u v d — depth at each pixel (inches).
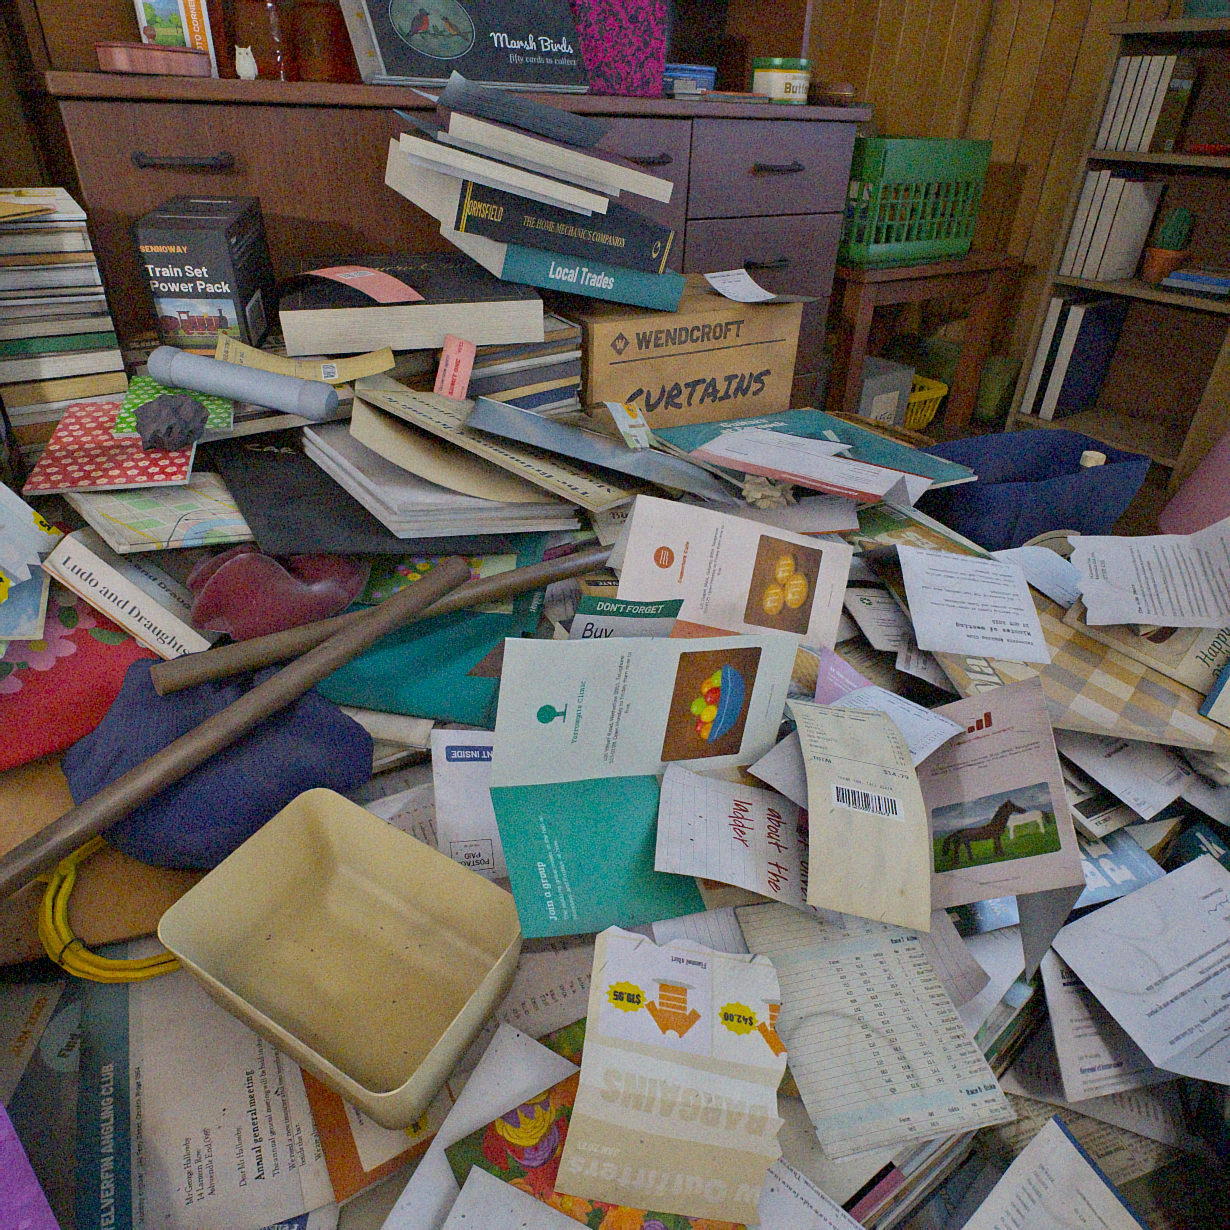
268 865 20.68
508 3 48.09
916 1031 18.95
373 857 21.56
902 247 73.53
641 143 55.02
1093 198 77.47
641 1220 16.72
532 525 33.62
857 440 47.08
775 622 29.96
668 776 22.32
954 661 30.47
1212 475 46.37
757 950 19.91
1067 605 37.33
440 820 21.69
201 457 35.49
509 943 20.06
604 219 41.42
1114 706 30.42
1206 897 26.79
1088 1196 20.53
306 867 21.91
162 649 26.32
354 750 23.47
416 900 21.42
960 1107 17.77
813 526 33.31
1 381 32.47
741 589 29.66
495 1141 17.24
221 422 31.84
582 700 20.70
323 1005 19.71
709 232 61.21
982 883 20.92
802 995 19.26
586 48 52.64
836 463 35.95
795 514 34.81
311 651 23.24
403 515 30.02
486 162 35.92
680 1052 17.28
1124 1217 20.40
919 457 45.13
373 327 38.46
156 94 39.11
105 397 34.82
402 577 30.88
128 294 42.42
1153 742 32.50
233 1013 18.90
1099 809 28.45
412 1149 17.61
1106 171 75.79
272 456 34.10
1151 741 29.29
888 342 103.78
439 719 25.85
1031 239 92.83
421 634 28.72
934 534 42.48
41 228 31.23
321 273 37.87
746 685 22.61
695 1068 17.13
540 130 40.65
